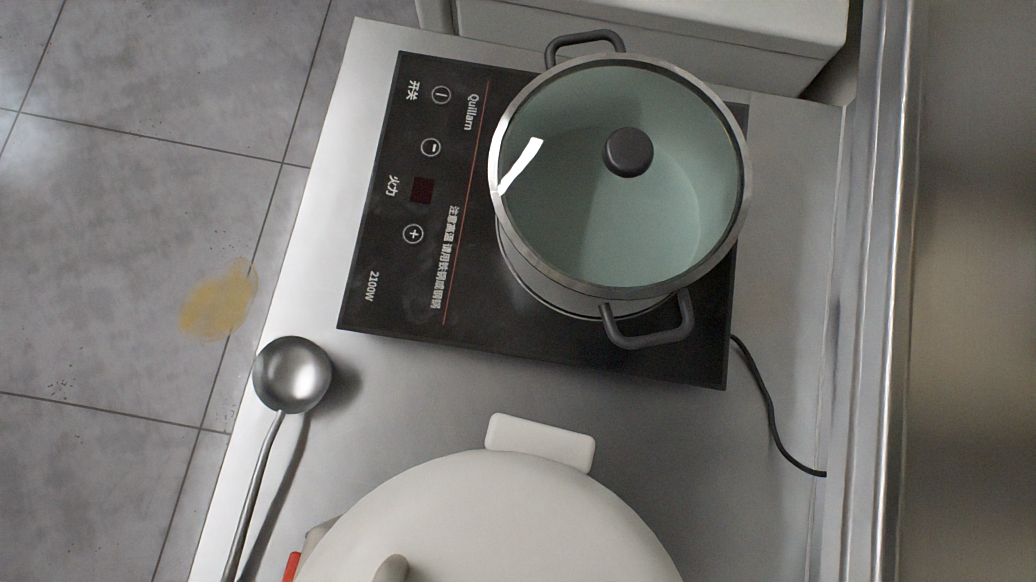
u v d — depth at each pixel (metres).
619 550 0.411
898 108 0.164
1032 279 0.166
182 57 1.604
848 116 0.720
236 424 0.633
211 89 1.586
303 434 0.633
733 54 0.757
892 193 0.159
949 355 0.161
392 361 0.652
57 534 1.345
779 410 0.652
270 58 1.610
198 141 1.553
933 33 0.182
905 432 0.144
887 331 0.150
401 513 0.413
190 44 1.612
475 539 0.406
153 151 1.544
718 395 0.654
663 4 0.707
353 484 0.624
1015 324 0.163
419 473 0.436
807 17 0.708
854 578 0.144
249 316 1.459
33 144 1.539
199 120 1.566
